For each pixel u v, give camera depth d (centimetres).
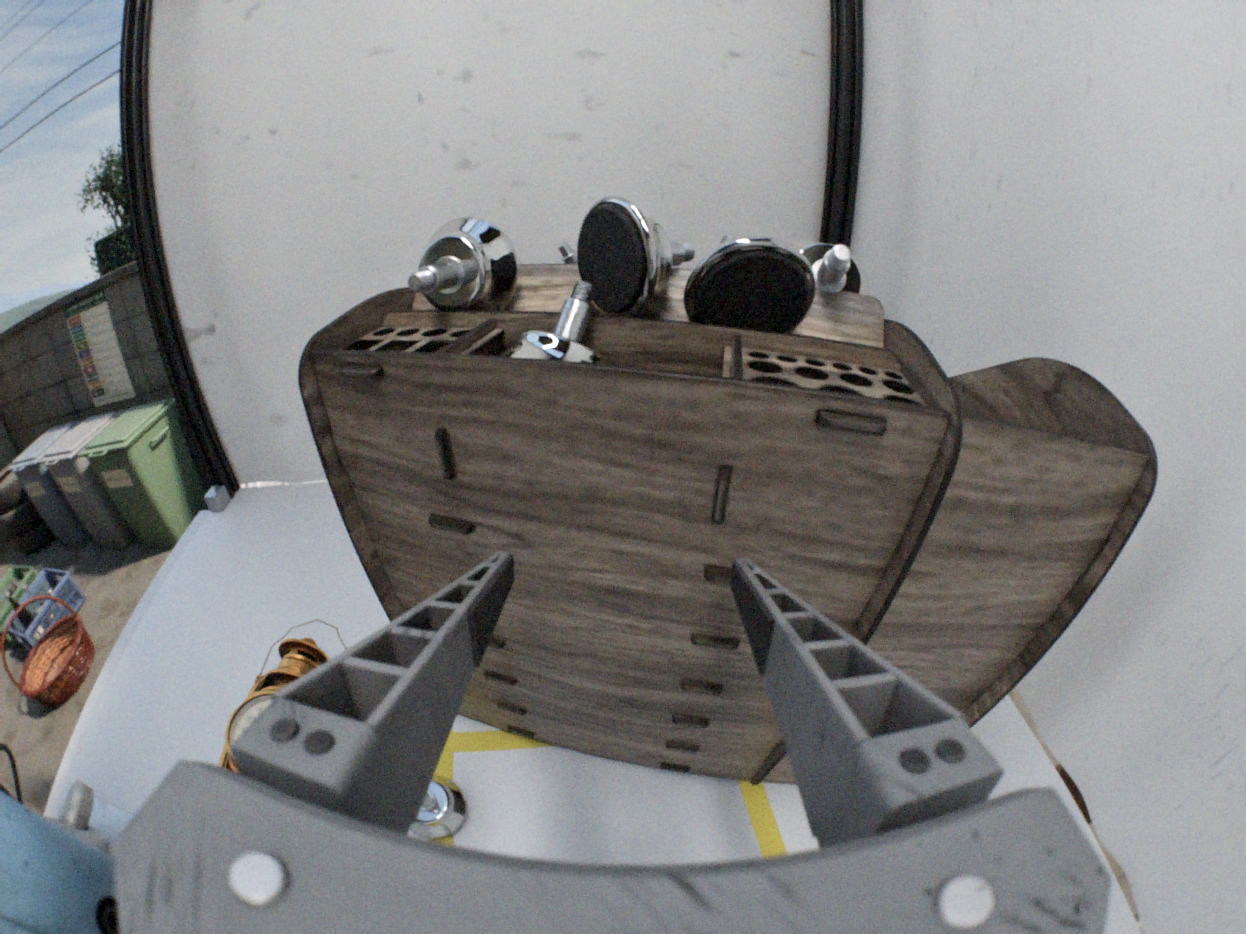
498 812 24.2
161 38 20.7
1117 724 16.2
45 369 119.1
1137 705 14.9
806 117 42.5
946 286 35.7
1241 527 9.1
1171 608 13.9
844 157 42.5
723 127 42.9
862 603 14.9
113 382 139.8
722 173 45.9
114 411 147.1
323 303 45.5
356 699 6.5
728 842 22.4
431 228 43.9
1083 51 12.4
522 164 42.0
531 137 40.6
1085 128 15.7
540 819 24.0
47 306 104.3
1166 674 13.2
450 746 28.2
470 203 43.9
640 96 39.8
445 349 14.5
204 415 46.6
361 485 18.1
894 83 33.7
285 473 55.2
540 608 19.2
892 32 30.5
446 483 16.6
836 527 13.5
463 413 14.6
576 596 18.2
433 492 17.0
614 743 25.9
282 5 25.1
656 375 12.4
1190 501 13.5
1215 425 11.4
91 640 88.6
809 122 42.9
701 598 16.5
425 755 6.2
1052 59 15.5
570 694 23.2
